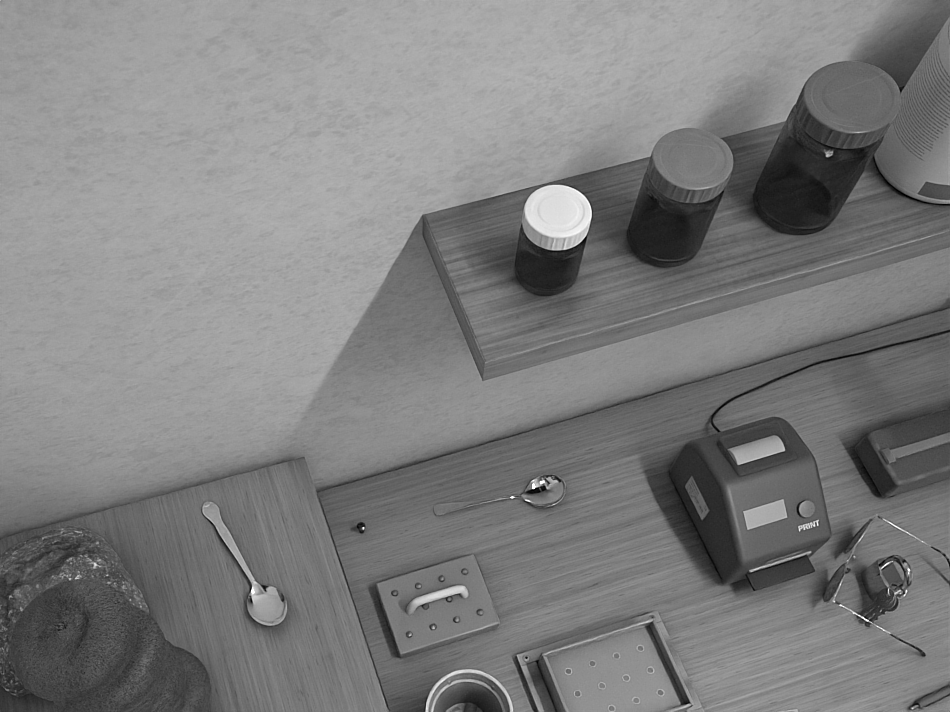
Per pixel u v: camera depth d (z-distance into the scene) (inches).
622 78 27.60
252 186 26.68
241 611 37.19
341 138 26.17
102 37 21.48
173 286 29.27
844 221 30.15
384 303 33.43
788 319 44.97
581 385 44.02
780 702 40.31
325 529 38.66
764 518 39.61
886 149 30.24
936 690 40.67
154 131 24.03
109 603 26.69
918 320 48.10
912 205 30.43
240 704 35.75
